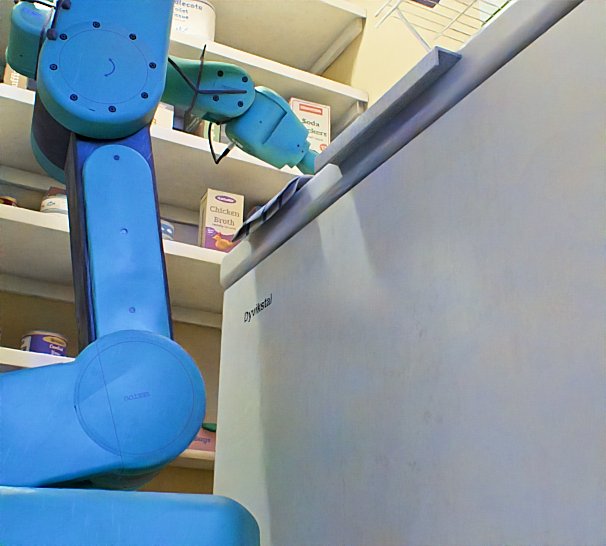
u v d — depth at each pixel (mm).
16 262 2100
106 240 1049
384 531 884
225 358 1363
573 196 733
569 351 702
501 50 863
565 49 779
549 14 809
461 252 860
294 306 1177
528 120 806
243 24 2625
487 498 755
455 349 837
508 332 773
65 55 1085
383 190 1022
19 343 2145
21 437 903
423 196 942
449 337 850
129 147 1117
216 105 1383
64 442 915
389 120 1032
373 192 1042
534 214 773
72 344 2205
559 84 777
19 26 1309
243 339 1313
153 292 1044
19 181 2266
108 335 974
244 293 1346
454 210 884
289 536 1062
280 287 1230
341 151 1061
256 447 1197
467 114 897
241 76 1393
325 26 2627
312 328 1116
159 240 1083
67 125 1093
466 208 866
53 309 2213
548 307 733
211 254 2054
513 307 774
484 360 795
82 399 937
